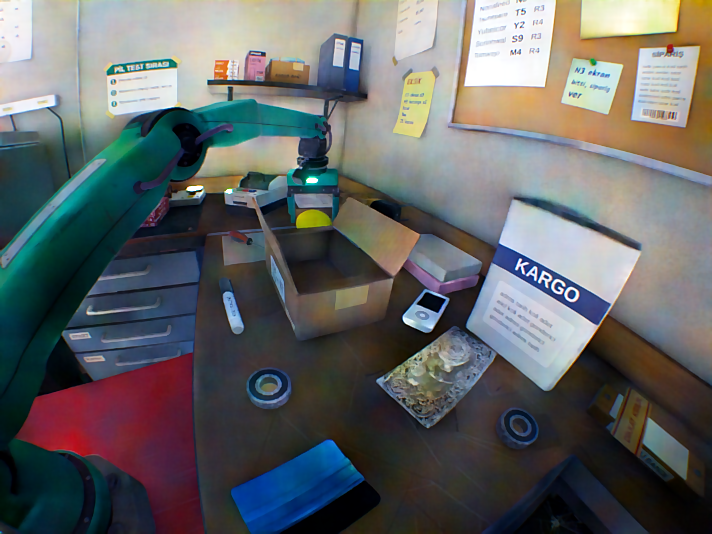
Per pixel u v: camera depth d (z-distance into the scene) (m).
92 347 0.577
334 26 0.867
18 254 0.095
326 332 0.333
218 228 0.641
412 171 0.755
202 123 0.217
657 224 0.225
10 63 0.370
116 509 0.148
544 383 0.254
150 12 0.552
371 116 0.912
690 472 0.097
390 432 0.216
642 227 0.247
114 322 0.598
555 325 0.243
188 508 0.203
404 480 0.171
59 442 0.205
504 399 0.249
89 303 0.527
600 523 0.101
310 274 0.468
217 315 0.343
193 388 0.231
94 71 0.565
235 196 0.702
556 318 0.242
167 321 0.667
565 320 0.232
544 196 0.403
